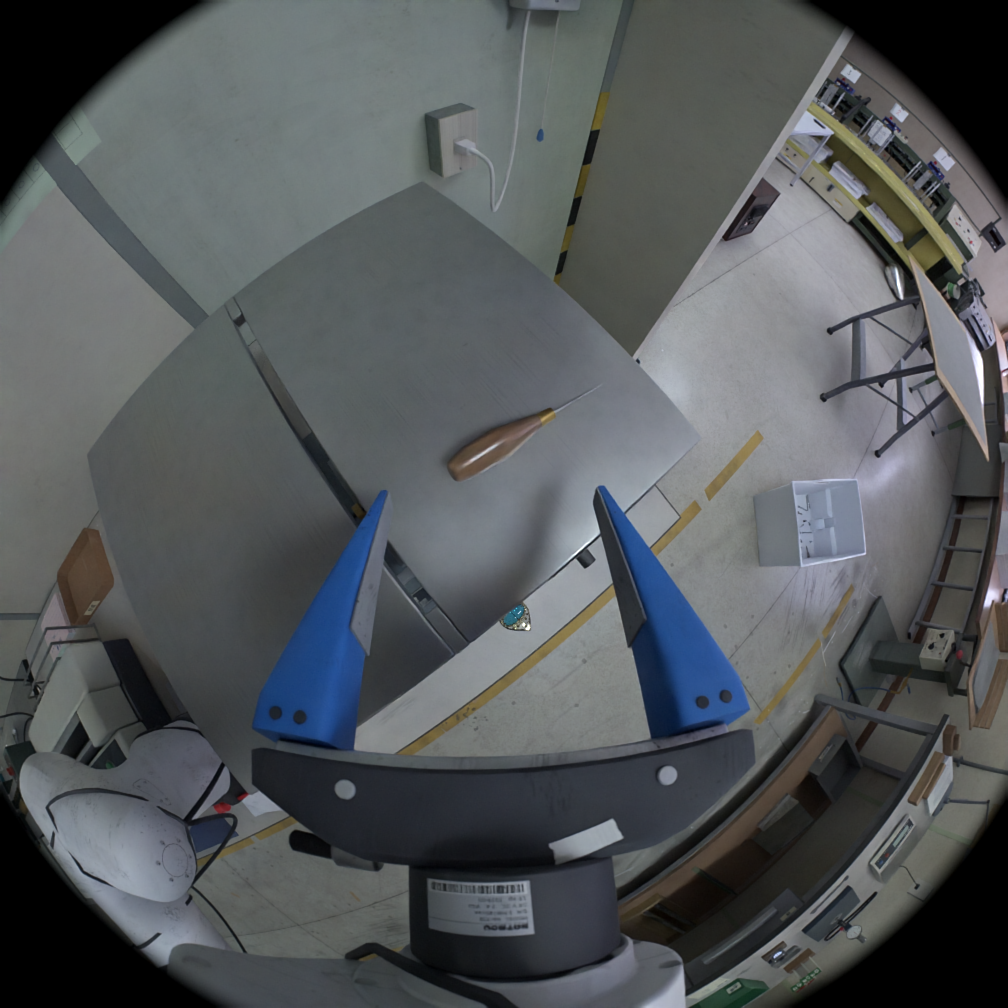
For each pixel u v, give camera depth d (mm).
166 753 230
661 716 108
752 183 455
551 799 78
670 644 117
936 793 447
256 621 208
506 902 51
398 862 64
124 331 330
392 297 252
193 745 274
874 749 1111
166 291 347
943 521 1546
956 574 1310
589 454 238
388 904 1042
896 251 1746
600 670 1309
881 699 1313
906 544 1485
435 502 228
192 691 194
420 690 483
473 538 225
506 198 674
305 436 536
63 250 160
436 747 1226
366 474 228
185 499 218
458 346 247
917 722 679
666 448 242
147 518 213
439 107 379
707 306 1625
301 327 244
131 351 365
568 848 67
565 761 97
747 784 1228
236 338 241
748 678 1322
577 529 230
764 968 350
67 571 447
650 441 242
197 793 231
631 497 235
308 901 998
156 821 130
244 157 274
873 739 1169
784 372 1593
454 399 240
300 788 75
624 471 237
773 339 1626
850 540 1228
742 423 1517
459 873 59
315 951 891
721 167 464
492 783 81
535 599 514
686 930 879
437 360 244
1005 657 600
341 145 355
